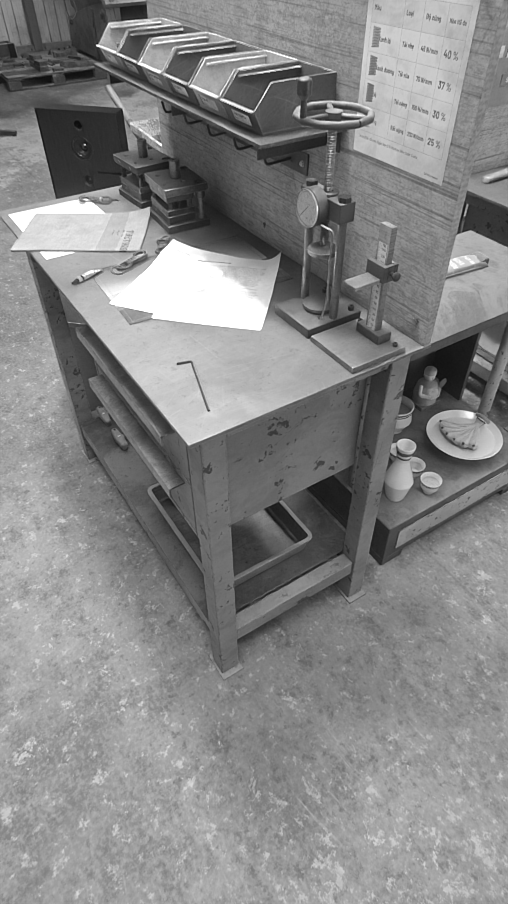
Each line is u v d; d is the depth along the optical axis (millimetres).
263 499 1228
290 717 1428
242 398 960
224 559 1186
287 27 1048
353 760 1358
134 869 1211
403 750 1373
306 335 1082
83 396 1894
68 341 1749
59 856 1228
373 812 1282
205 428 907
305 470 1250
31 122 5035
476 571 1729
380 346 1045
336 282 1043
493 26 740
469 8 757
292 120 992
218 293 1202
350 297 1187
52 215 1486
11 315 2777
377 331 1047
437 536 1822
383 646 1560
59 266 1297
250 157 1298
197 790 1315
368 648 1556
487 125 1905
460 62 795
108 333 1102
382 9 867
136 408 1082
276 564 1541
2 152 4473
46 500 1938
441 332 1446
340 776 1334
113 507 1915
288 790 1314
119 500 1936
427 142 888
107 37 1349
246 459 1117
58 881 1198
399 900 1172
